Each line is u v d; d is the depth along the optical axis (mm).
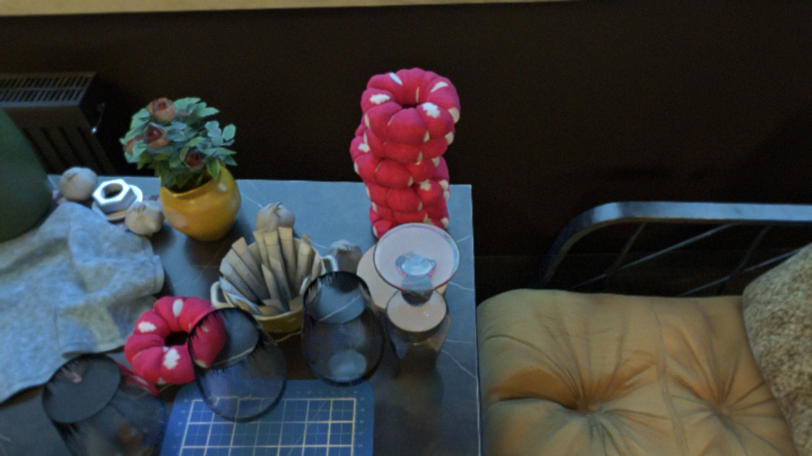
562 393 942
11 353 663
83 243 743
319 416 617
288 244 677
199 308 670
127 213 769
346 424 611
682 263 1635
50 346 673
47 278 727
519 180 1376
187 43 1080
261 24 1053
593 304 1022
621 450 854
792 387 823
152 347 642
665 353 946
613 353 952
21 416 625
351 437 602
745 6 1046
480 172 1353
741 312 975
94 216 774
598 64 1133
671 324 970
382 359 662
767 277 937
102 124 1099
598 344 970
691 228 1527
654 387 929
